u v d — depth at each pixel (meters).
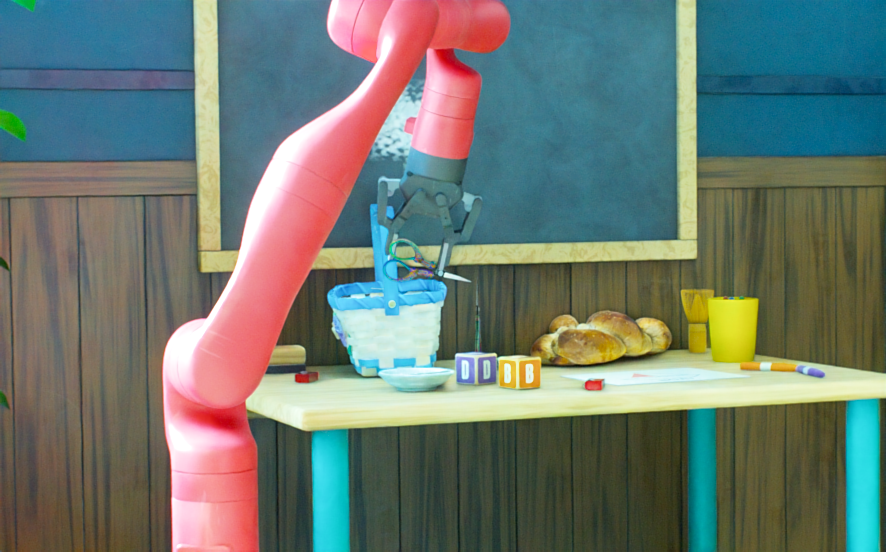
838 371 2.793
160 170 2.892
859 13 3.313
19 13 2.818
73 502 2.869
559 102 3.110
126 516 2.898
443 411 2.449
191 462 2.156
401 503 3.051
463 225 2.633
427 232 3.040
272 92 2.943
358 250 2.990
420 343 2.760
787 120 3.272
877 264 3.341
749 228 3.251
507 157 3.082
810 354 3.301
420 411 2.438
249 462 2.175
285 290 2.168
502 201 3.082
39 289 2.840
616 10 3.140
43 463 2.852
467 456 3.087
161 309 2.905
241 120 2.928
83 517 2.879
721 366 2.885
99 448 2.880
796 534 3.305
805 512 3.310
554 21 3.102
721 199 3.230
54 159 2.844
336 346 3.007
